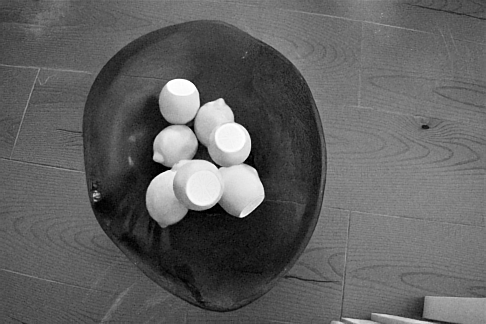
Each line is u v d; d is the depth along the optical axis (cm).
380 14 78.5
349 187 67.7
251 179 51.0
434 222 65.9
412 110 72.1
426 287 62.6
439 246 64.7
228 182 50.5
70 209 66.2
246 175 51.1
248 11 78.2
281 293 62.5
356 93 73.0
